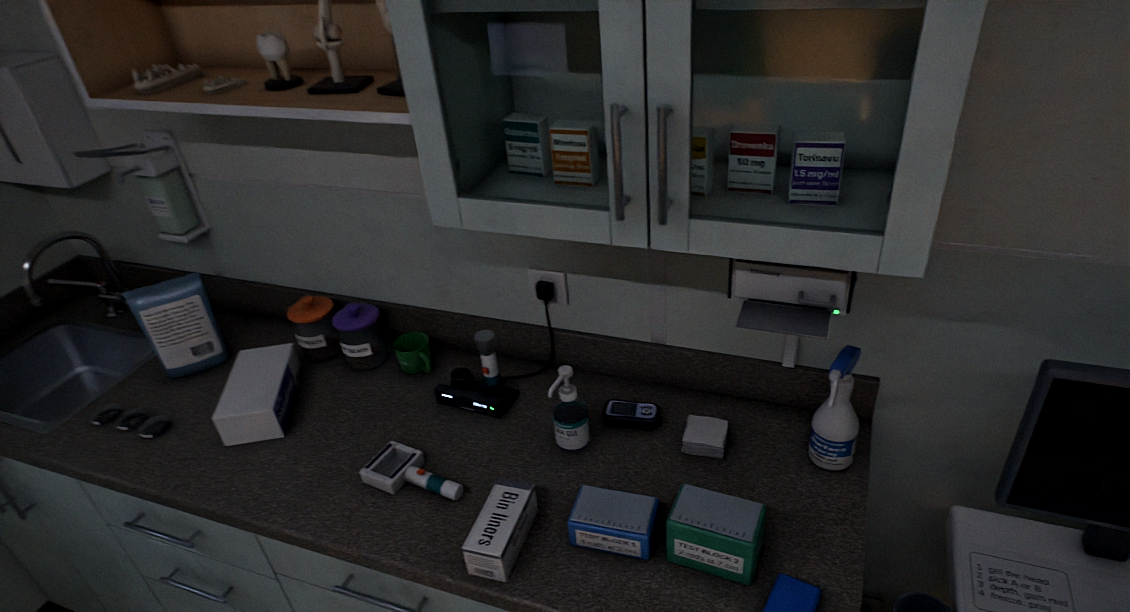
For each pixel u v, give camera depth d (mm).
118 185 1882
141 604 1892
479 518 1204
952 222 1172
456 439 1472
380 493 1363
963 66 763
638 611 1114
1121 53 969
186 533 1529
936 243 1198
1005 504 1152
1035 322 1213
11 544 2007
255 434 1502
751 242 965
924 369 1337
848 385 1231
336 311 1820
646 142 944
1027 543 1218
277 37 1286
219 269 1923
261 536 1406
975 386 1319
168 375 1724
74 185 1769
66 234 1772
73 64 1352
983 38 1016
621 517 1189
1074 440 1046
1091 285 1148
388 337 1803
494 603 1176
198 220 1807
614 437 1440
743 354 1465
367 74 1371
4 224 1930
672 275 1421
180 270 1983
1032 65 1013
